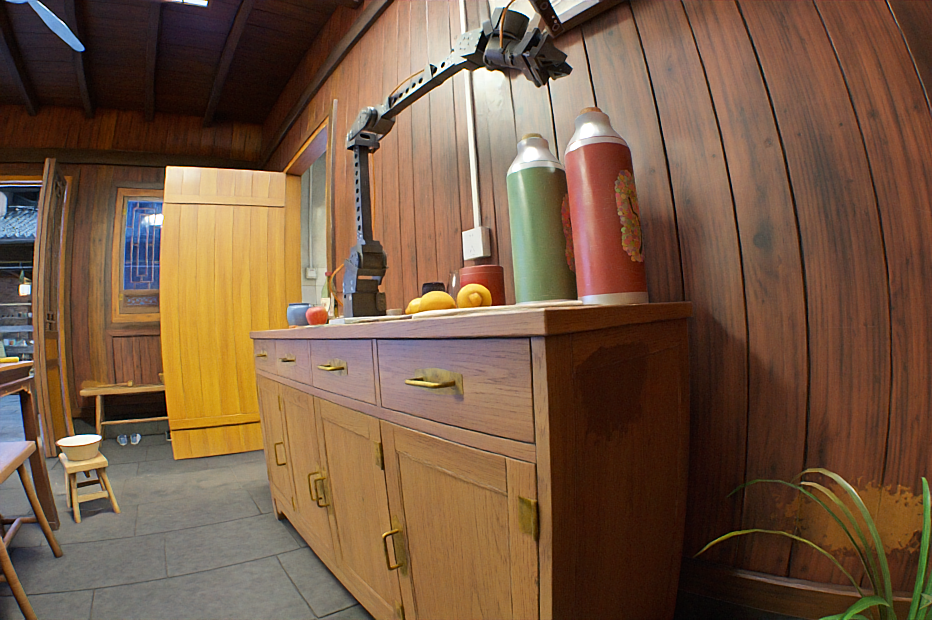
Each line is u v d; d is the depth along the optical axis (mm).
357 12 2008
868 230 500
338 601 1050
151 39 1960
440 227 1404
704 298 749
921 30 355
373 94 1800
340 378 897
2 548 562
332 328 884
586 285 721
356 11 2020
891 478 451
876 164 476
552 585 445
